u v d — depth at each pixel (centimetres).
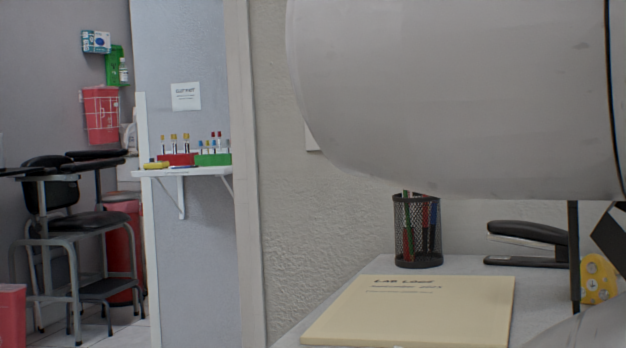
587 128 21.7
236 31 136.5
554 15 20.9
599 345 23.6
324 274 136.0
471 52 22.3
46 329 480.2
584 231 119.4
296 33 26.1
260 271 139.3
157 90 314.3
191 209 313.7
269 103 136.8
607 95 20.9
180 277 318.6
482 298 94.9
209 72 304.8
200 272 314.9
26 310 470.5
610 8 20.2
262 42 136.2
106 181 551.7
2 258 454.1
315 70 25.9
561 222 120.5
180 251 317.5
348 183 132.8
